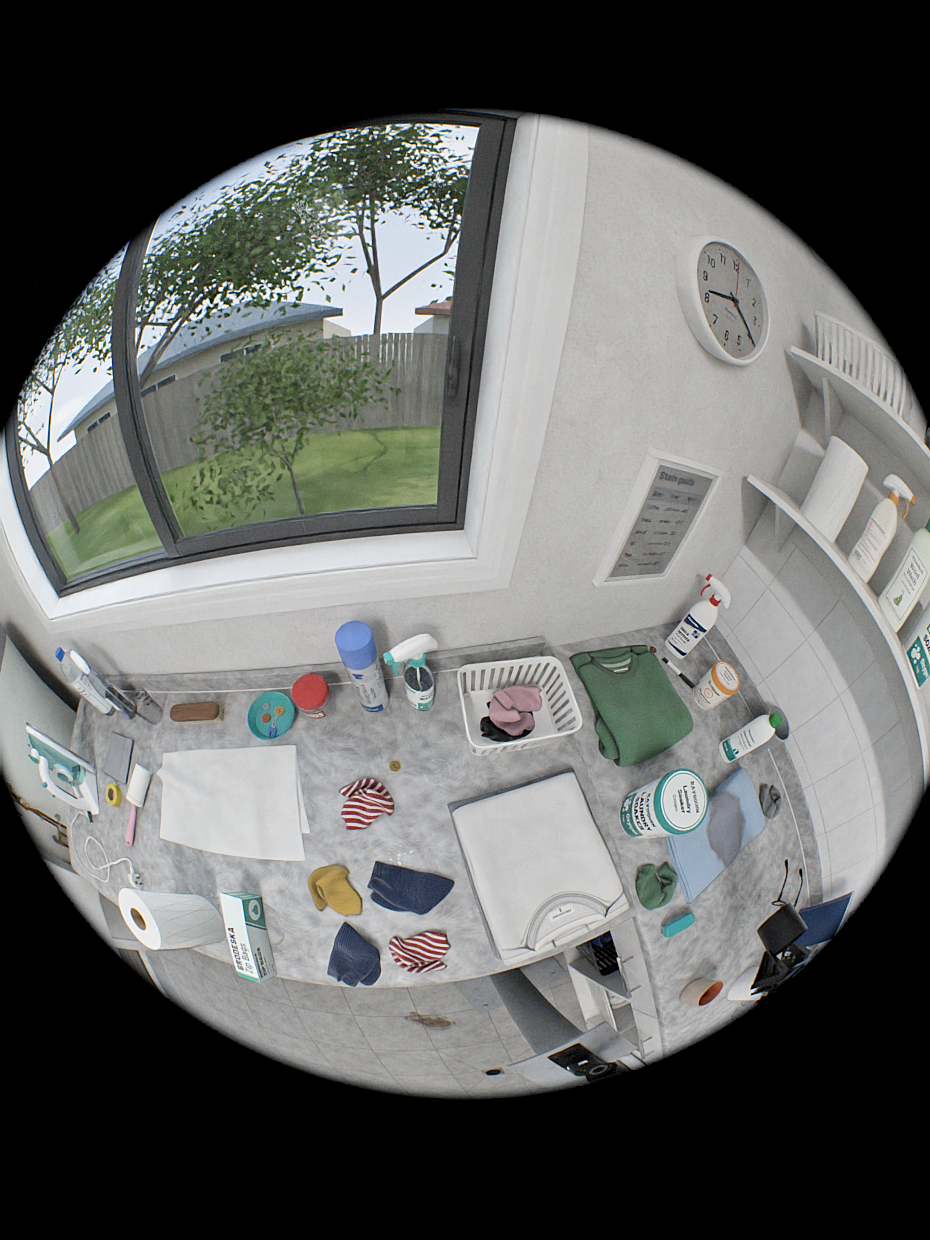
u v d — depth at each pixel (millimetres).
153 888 182
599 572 596
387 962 261
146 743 425
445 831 465
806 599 479
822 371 161
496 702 593
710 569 727
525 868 393
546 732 619
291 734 552
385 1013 393
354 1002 414
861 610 295
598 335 268
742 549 689
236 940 174
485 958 285
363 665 479
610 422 368
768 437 403
